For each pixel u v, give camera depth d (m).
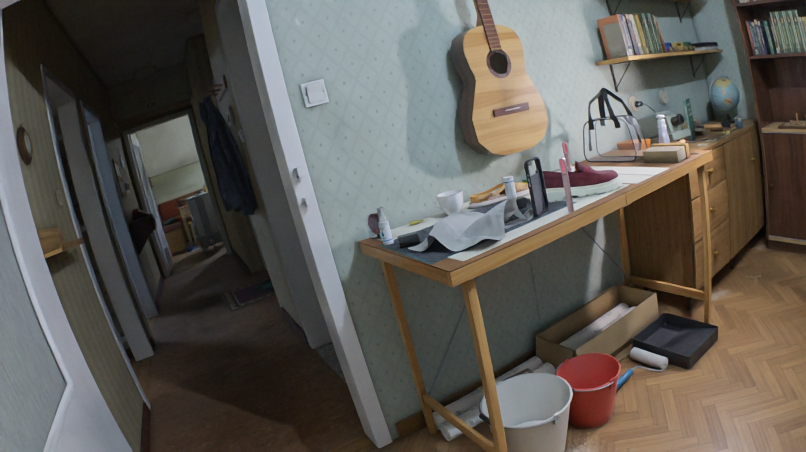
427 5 1.639
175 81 5.314
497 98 1.662
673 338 1.817
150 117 5.702
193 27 4.070
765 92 2.085
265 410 2.205
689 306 1.998
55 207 1.861
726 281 2.110
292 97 1.475
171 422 2.227
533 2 1.849
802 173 1.874
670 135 1.896
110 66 4.125
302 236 1.606
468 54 1.594
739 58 2.250
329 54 1.509
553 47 1.916
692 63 2.455
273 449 1.865
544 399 1.525
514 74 1.686
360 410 1.766
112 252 3.071
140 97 5.142
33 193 1.556
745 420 1.186
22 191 1.185
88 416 1.107
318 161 1.538
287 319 3.346
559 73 1.942
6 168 1.013
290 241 2.679
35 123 1.741
